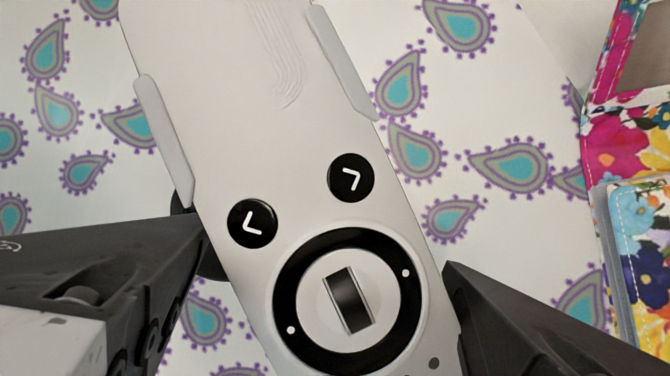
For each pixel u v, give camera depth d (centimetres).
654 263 18.8
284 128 9.5
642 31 17.7
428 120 22.8
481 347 9.5
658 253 18.8
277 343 9.8
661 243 18.9
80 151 24.6
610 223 21.1
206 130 9.4
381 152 10.2
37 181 24.8
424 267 10.3
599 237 21.4
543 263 21.8
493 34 22.7
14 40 25.4
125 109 24.5
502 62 22.6
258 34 9.5
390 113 23.0
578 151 22.0
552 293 21.7
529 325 8.6
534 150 22.2
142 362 7.2
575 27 22.3
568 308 21.6
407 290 10.1
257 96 9.4
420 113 22.9
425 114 22.8
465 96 22.7
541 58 22.4
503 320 8.9
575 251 21.7
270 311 9.7
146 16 9.4
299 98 9.6
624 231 19.0
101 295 6.7
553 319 9.3
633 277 18.9
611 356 8.0
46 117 24.9
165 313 8.2
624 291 20.8
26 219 24.7
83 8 25.1
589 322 21.5
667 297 18.7
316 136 9.7
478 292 10.2
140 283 6.7
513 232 22.1
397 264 10.1
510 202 22.2
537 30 22.5
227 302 23.3
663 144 21.3
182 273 9.0
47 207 24.6
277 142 9.5
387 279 10.0
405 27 23.2
